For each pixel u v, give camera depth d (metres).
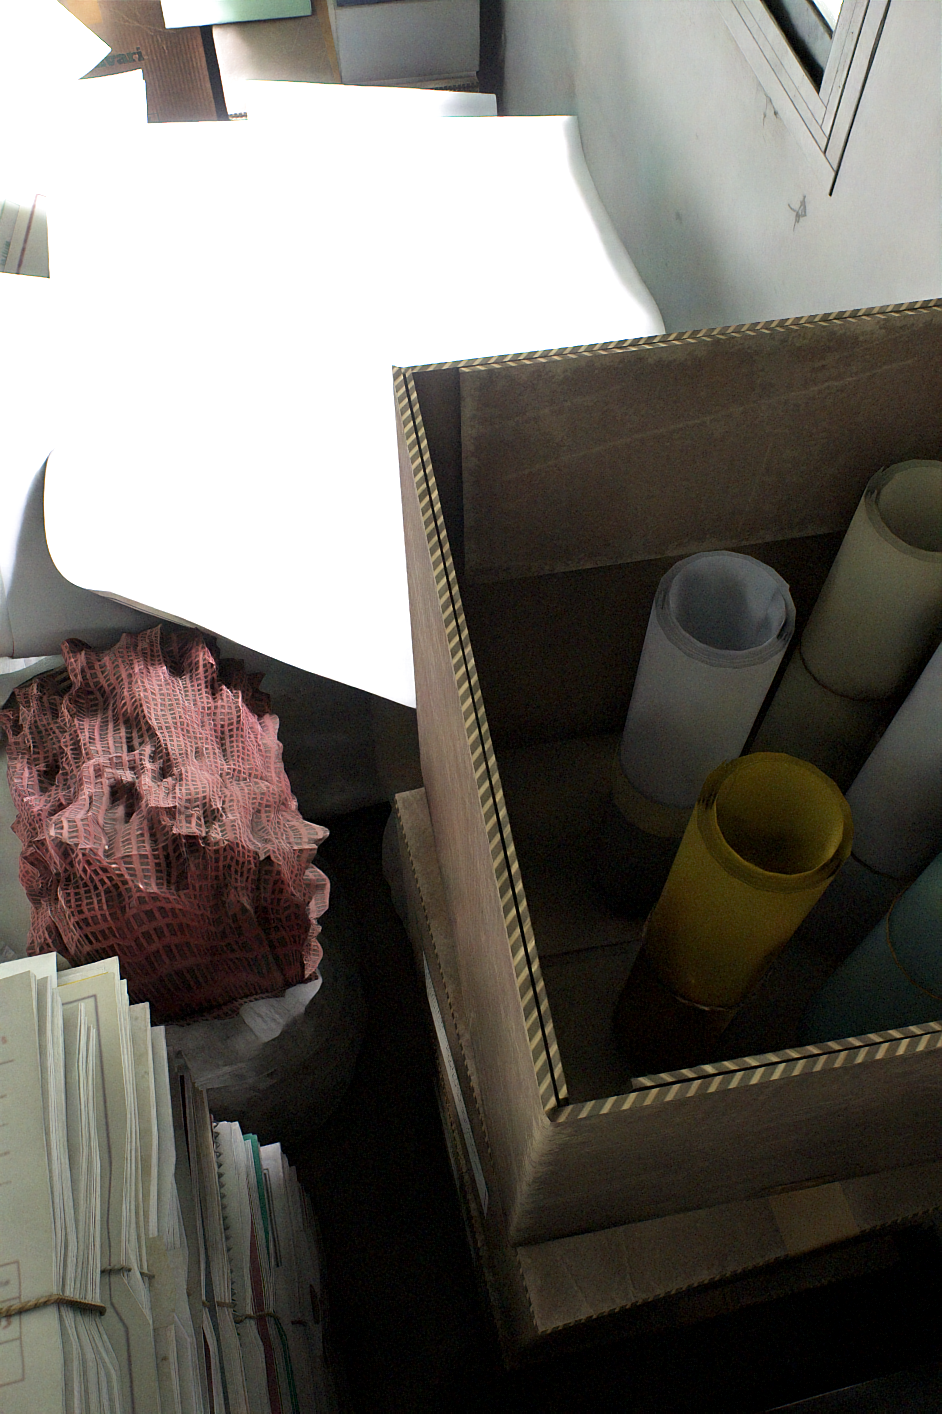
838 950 0.827
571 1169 0.499
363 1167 1.605
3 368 0.802
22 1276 0.488
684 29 1.194
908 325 0.592
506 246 1.180
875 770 0.662
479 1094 0.799
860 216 0.934
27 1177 0.505
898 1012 0.656
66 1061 0.572
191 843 0.717
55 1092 0.537
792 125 1.006
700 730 0.606
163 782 0.744
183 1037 1.039
